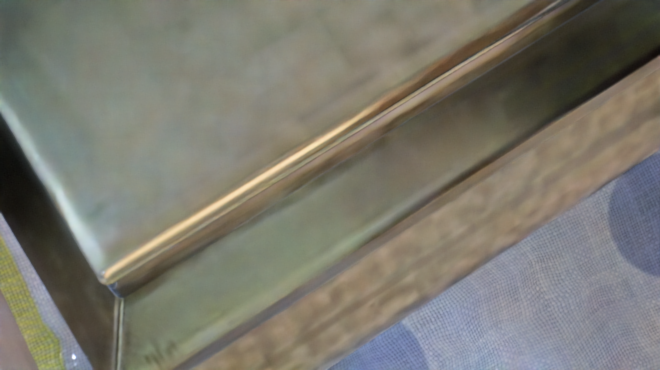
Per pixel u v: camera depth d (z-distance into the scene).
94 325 0.125
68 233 0.125
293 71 0.122
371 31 0.124
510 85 0.133
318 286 0.135
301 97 0.121
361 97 0.122
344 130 0.121
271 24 0.124
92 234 0.117
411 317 0.231
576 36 0.135
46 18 0.123
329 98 0.122
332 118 0.121
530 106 0.135
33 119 0.119
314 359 0.157
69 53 0.122
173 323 0.126
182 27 0.123
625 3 0.136
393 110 0.125
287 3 0.124
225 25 0.123
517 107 0.134
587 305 0.233
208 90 0.121
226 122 0.120
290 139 0.120
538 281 0.233
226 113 0.121
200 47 0.122
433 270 0.159
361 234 0.131
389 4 0.125
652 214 0.236
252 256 0.127
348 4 0.125
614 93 0.143
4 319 0.225
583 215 0.234
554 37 0.134
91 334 0.126
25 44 0.122
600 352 0.233
